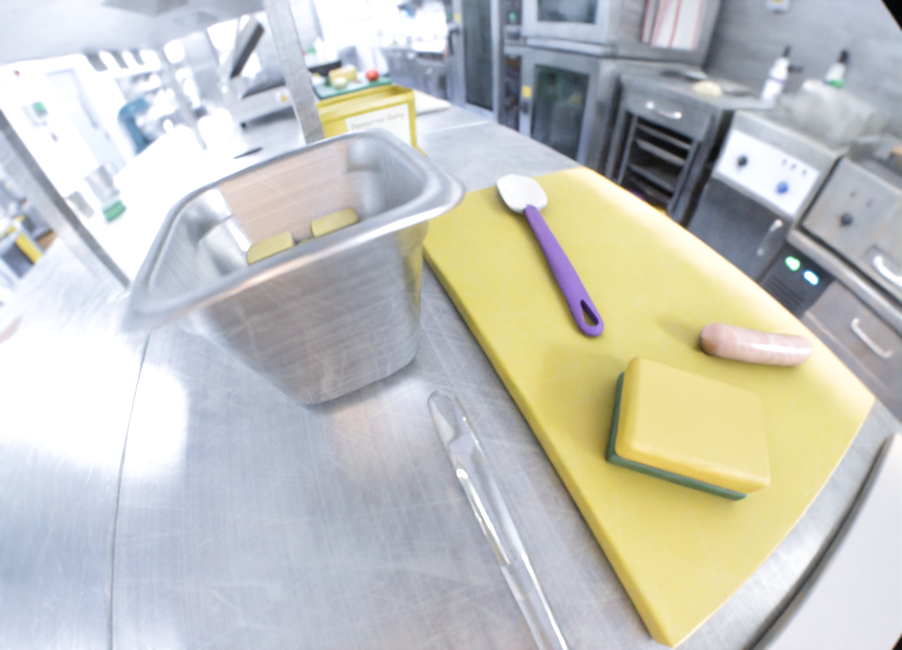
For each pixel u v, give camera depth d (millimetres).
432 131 655
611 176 1571
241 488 205
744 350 187
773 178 809
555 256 280
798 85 925
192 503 198
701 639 116
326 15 5432
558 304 258
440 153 554
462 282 286
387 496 198
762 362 189
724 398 153
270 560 173
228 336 146
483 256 307
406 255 162
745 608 119
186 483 208
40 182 248
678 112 1030
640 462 156
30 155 232
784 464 148
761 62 1032
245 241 232
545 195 346
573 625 137
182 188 674
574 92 1708
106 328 347
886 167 590
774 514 132
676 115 1035
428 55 2963
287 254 121
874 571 94
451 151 556
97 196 791
